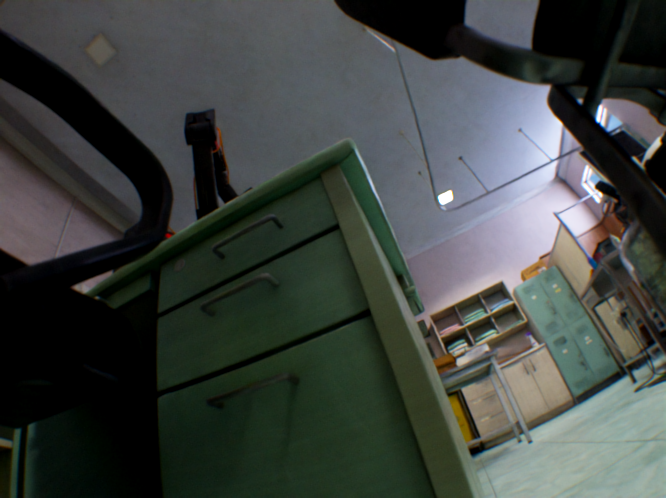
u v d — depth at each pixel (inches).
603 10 8.00
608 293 79.49
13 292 6.83
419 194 162.03
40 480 22.31
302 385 16.81
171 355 21.50
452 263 204.04
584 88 12.48
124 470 32.39
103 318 12.02
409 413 13.78
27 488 20.58
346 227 20.70
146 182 16.59
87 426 31.10
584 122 10.01
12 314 7.06
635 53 9.85
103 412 34.25
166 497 15.95
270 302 20.44
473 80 117.85
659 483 11.63
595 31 8.75
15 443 21.52
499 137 144.33
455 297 192.22
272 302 20.38
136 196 121.50
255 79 100.55
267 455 15.43
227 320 21.08
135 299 26.86
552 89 11.72
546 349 139.10
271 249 22.70
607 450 25.90
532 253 184.21
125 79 87.40
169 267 26.52
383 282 17.75
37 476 22.27
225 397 16.59
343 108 116.81
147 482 34.36
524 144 151.45
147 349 34.33
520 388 135.83
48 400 13.56
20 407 13.78
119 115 95.44
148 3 73.04
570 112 10.70
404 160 142.89
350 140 23.79
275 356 18.35
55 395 13.20
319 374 16.78
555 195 195.07
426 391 14.00
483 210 185.67
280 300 20.21
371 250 19.10
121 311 27.97
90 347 11.46
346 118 120.38
